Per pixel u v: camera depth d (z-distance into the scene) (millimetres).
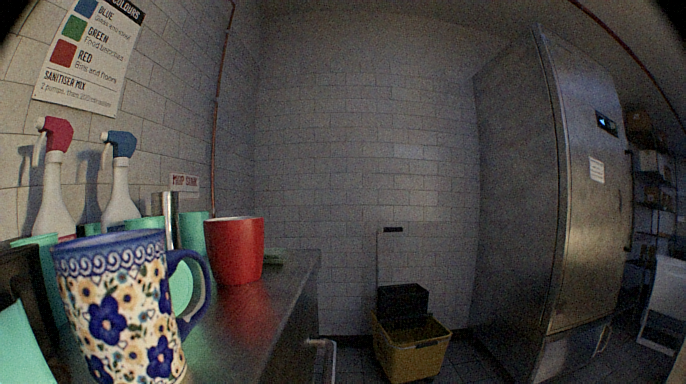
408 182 1497
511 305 1136
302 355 360
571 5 508
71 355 99
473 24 1201
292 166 1482
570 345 856
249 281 323
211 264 307
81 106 252
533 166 924
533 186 945
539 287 914
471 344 1607
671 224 1479
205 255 490
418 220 1539
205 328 192
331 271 1599
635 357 778
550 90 678
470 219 1535
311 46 1326
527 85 823
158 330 106
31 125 130
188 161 770
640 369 642
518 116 964
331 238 1561
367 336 1681
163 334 110
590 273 775
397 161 1474
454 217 1534
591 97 620
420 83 1374
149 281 102
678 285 529
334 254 1579
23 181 145
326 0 1133
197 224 463
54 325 96
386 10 1232
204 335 180
